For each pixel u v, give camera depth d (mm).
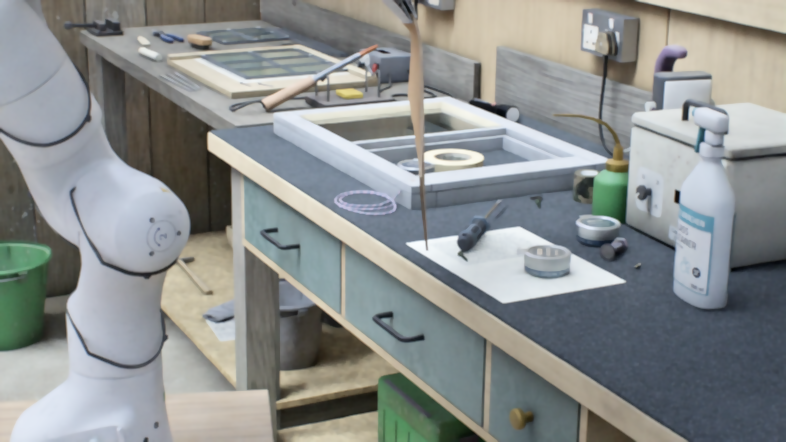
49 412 1634
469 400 2016
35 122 1473
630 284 2008
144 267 1523
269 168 2607
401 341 2118
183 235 1537
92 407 1618
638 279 2030
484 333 1909
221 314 3799
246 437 1781
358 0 3856
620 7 2752
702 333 1826
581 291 1976
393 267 2150
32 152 1495
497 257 2117
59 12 4247
